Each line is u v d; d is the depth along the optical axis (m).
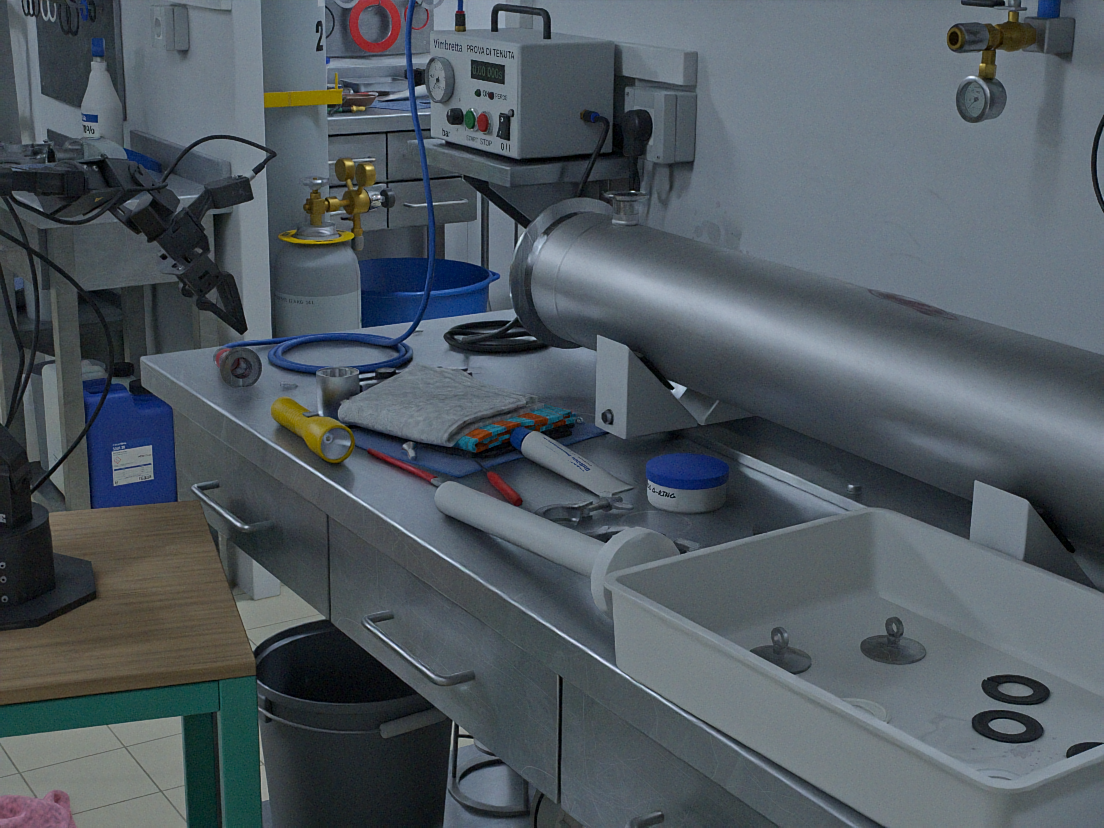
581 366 2.192
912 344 1.537
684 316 1.782
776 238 2.015
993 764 1.189
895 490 1.749
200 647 1.681
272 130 3.621
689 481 1.660
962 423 1.462
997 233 1.723
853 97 1.871
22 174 1.743
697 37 2.088
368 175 3.576
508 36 2.207
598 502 1.664
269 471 1.887
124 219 1.967
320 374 1.947
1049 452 1.384
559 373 2.158
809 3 1.910
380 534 1.667
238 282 3.455
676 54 2.091
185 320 3.746
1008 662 1.348
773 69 1.977
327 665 2.392
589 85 2.167
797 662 1.330
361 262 4.869
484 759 2.548
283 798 2.229
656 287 1.830
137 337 3.878
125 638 1.699
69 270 3.309
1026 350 1.461
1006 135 1.695
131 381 3.548
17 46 4.535
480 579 1.509
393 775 2.191
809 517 1.669
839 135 1.899
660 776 1.333
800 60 1.936
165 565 1.883
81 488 3.431
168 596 1.801
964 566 1.399
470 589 1.524
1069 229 1.645
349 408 1.893
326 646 2.386
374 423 1.865
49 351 4.024
